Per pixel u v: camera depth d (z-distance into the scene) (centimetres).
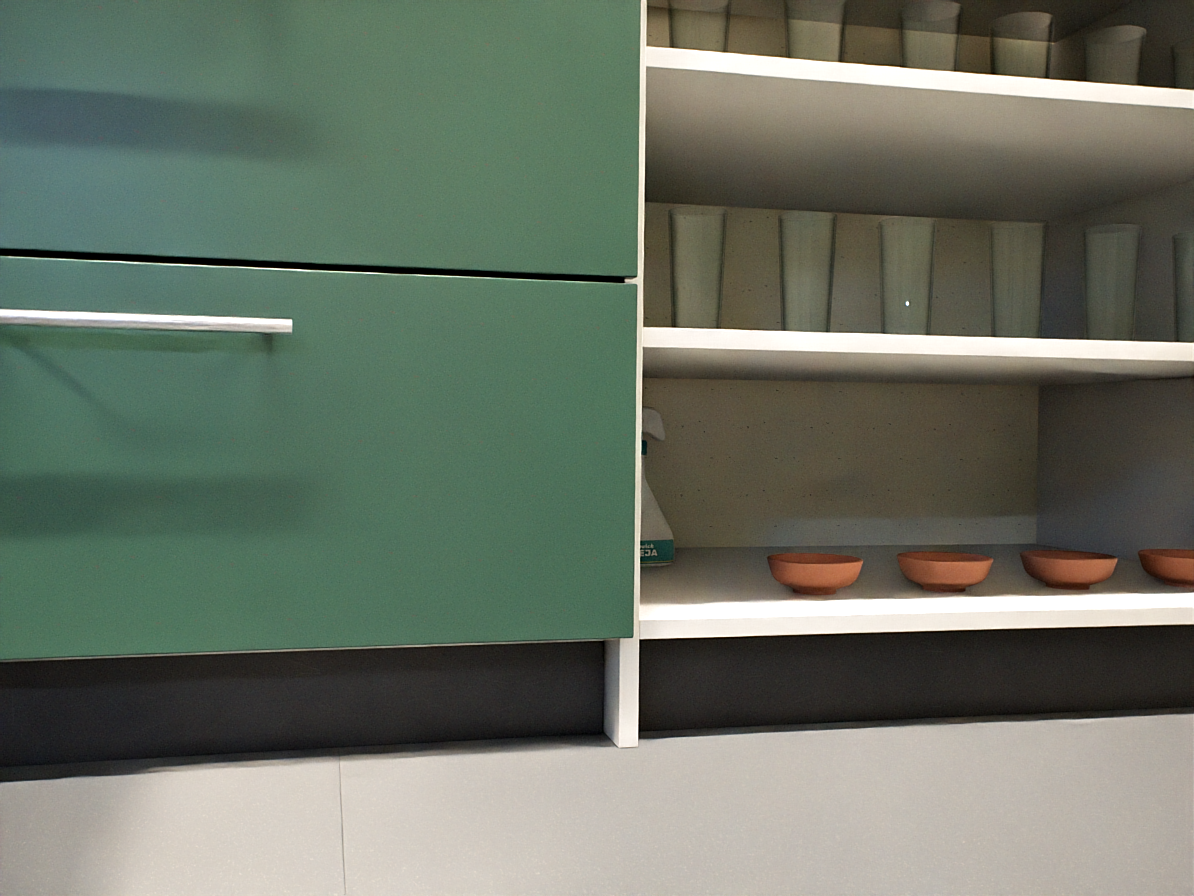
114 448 93.5
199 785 93.8
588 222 102.0
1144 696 123.6
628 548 103.3
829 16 170.0
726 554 162.2
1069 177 150.8
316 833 82.9
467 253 99.7
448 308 99.4
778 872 76.5
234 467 95.6
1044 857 80.1
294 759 101.1
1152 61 160.2
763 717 114.0
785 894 72.9
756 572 142.0
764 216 173.5
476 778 96.0
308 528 97.0
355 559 97.9
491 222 100.1
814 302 175.5
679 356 119.5
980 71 181.1
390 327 98.3
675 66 106.7
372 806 88.8
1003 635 119.8
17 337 91.8
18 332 91.8
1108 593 127.5
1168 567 132.5
